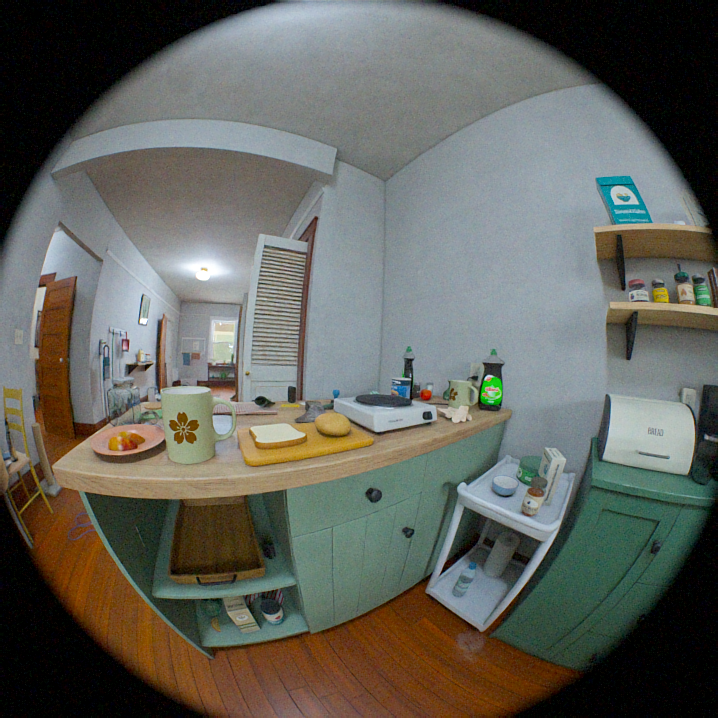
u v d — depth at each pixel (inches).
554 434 26.48
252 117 29.50
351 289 60.92
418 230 52.93
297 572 14.68
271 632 14.25
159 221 66.53
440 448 23.48
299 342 59.42
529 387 31.17
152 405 20.95
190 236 90.11
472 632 15.30
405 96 25.49
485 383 33.33
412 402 27.16
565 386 25.50
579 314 22.92
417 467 21.55
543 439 28.10
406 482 20.87
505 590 19.85
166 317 165.35
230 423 20.21
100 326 60.65
